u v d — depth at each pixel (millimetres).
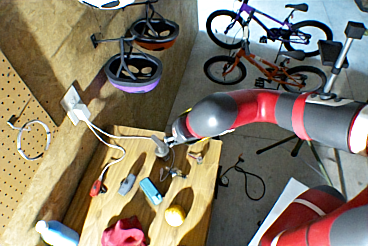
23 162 659
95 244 821
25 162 667
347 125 375
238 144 2024
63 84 826
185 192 922
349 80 2379
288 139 1714
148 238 825
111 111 1191
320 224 312
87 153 1027
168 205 895
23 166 661
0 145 577
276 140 2016
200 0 3637
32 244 737
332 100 423
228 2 3538
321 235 301
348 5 3342
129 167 1007
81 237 838
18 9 593
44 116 726
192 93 2425
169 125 2204
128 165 1013
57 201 857
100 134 1115
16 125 623
